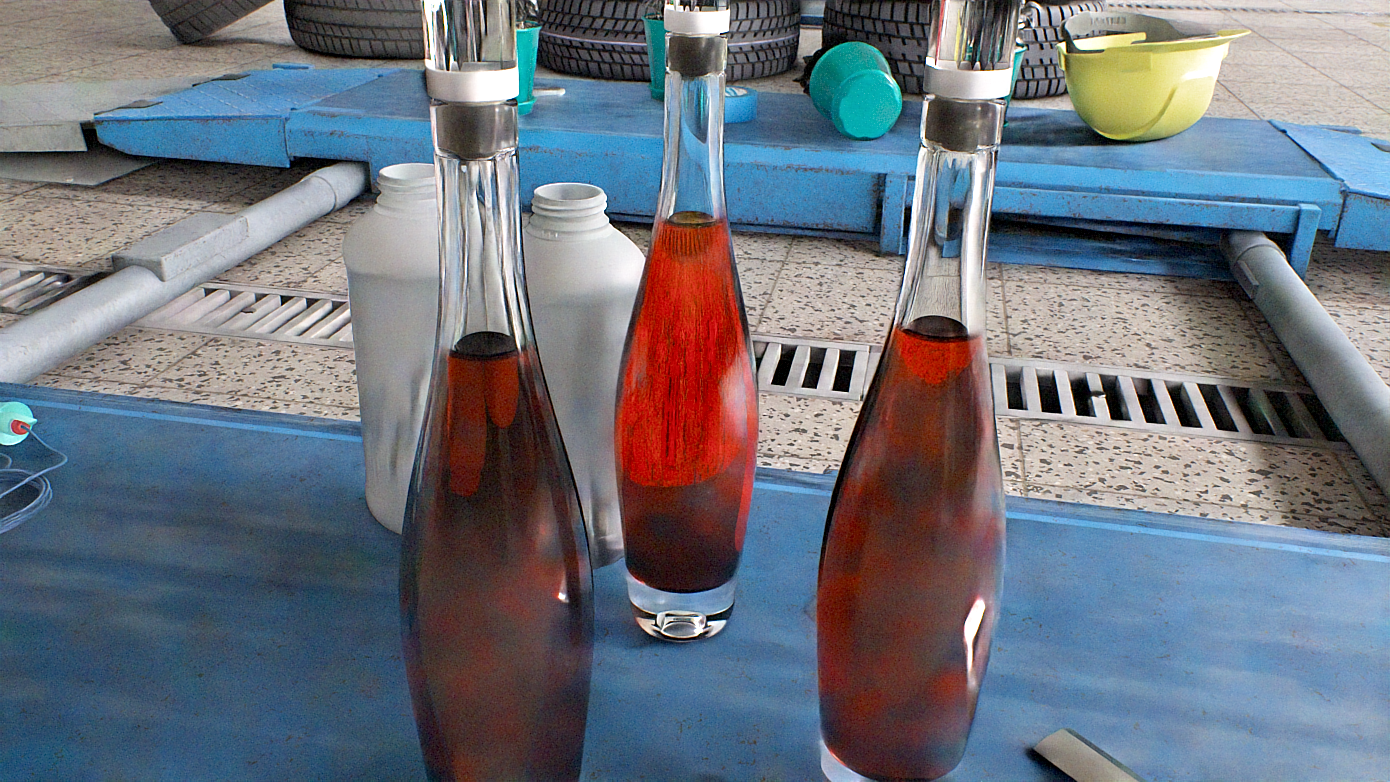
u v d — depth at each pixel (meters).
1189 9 4.711
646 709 0.615
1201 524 0.801
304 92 2.083
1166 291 1.642
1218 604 0.716
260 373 1.315
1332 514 1.094
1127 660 0.664
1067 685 0.642
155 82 2.347
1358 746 0.606
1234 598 0.723
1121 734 0.608
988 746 0.597
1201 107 1.759
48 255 1.654
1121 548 0.771
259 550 0.742
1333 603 0.721
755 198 1.795
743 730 0.602
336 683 0.628
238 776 0.565
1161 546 0.774
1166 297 1.619
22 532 0.755
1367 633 0.695
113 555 0.734
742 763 0.581
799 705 0.621
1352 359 1.259
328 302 1.526
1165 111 1.747
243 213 1.636
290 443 0.873
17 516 0.757
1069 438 1.221
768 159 1.775
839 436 1.211
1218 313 1.567
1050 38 2.809
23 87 2.426
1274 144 1.867
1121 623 0.695
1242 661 0.666
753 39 2.979
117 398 0.934
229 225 1.552
